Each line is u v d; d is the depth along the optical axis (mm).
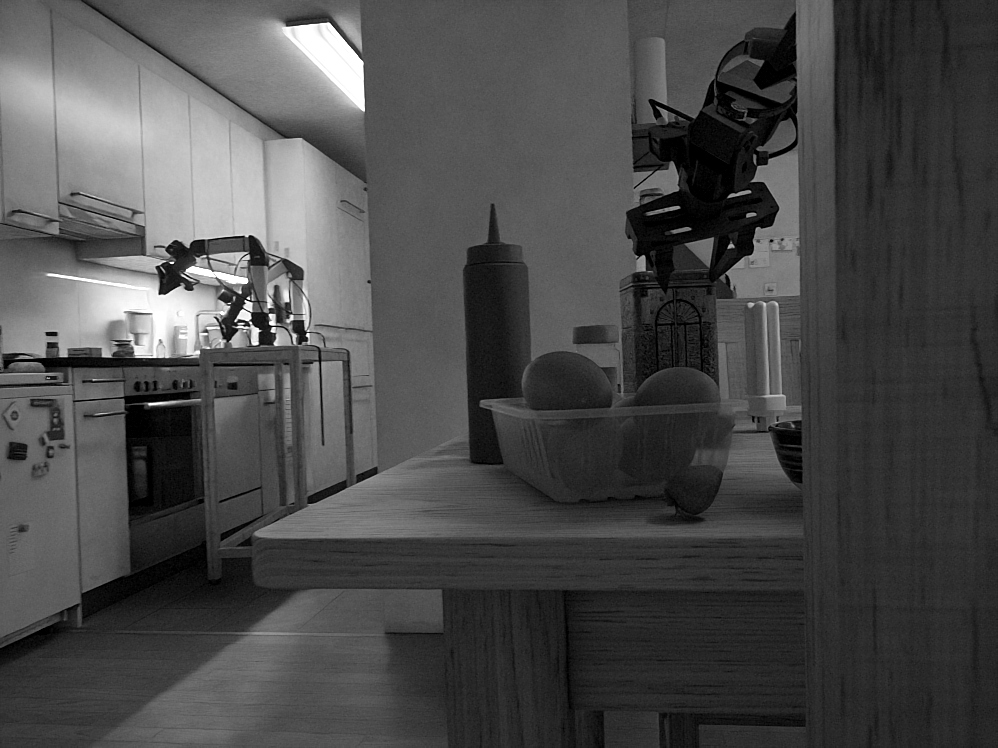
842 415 160
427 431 2452
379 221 2469
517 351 620
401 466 628
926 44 150
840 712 167
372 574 364
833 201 156
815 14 165
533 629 416
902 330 156
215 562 3127
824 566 176
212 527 3126
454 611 423
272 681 2122
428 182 2445
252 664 2252
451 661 423
